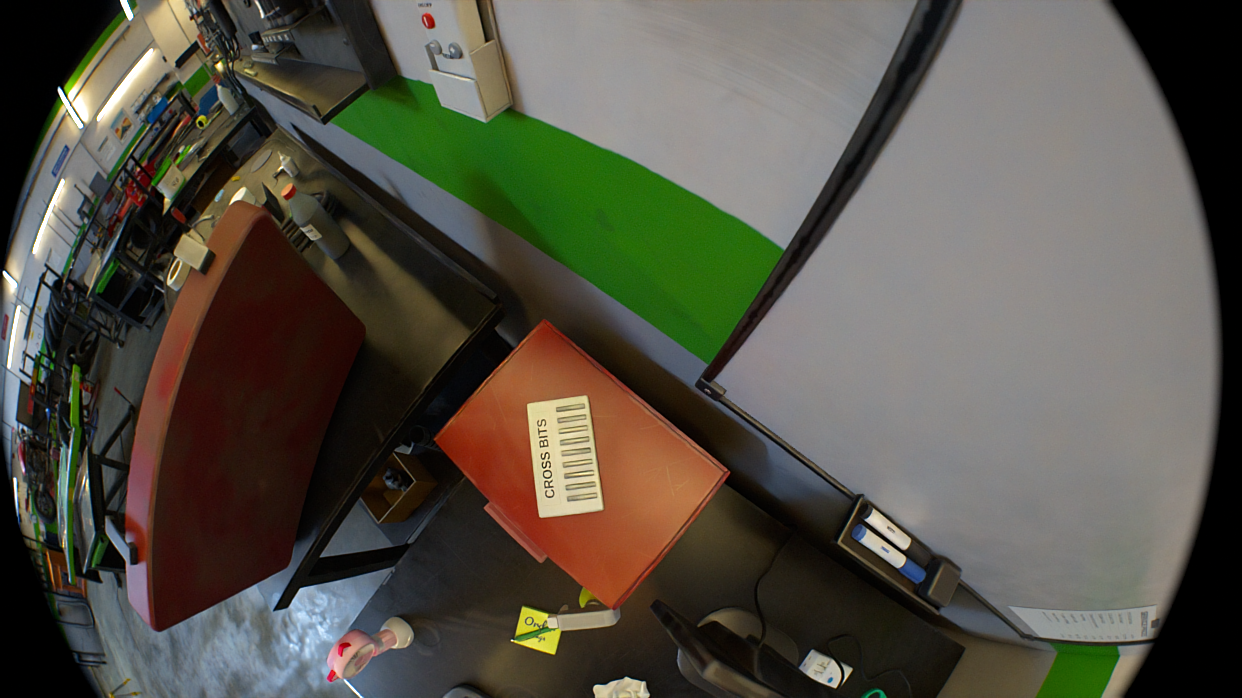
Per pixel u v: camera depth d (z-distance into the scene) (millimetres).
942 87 68
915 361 171
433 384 616
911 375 181
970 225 96
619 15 138
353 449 563
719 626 389
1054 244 66
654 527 402
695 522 616
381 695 480
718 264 261
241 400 283
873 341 188
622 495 414
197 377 204
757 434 469
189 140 1242
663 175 224
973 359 136
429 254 690
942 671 440
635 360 562
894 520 337
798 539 596
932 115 79
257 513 339
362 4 198
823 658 483
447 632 545
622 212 286
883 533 331
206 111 1320
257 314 281
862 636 514
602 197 286
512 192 377
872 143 103
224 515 262
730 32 117
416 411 613
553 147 268
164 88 1695
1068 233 58
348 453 560
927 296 137
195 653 833
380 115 415
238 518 292
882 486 303
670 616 385
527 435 439
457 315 643
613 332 527
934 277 127
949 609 462
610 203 286
